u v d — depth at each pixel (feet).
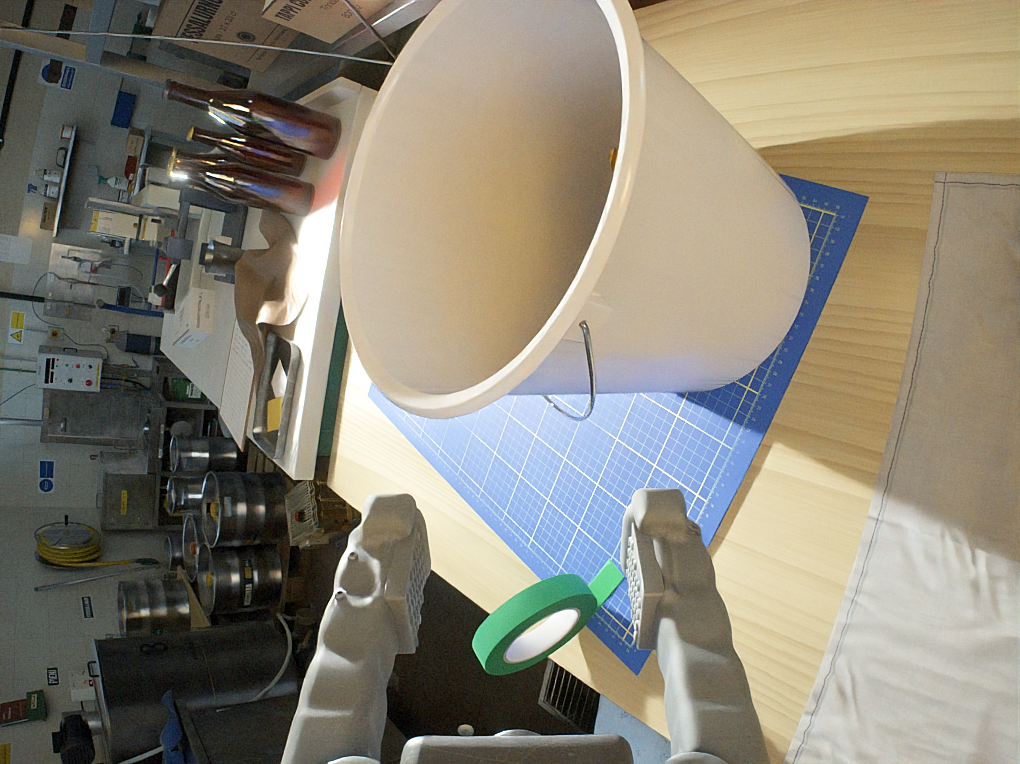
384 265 1.468
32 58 12.264
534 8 1.153
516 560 2.158
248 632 8.000
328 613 0.469
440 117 1.442
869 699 1.223
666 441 1.720
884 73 1.305
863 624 1.262
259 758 5.584
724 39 1.660
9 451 13.732
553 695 5.702
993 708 1.018
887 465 1.266
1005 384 1.088
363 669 0.417
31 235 13.256
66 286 14.084
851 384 1.348
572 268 1.869
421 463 2.665
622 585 1.789
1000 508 1.073
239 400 4.221
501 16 1.201
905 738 1.144
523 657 1.798
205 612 9.507
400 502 0.563
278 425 3.550
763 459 1.502
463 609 6.835
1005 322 1.095
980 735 1.026
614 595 1.807
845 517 1.329
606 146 1.662
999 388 1.097
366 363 1.281
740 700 0.382
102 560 12.834
